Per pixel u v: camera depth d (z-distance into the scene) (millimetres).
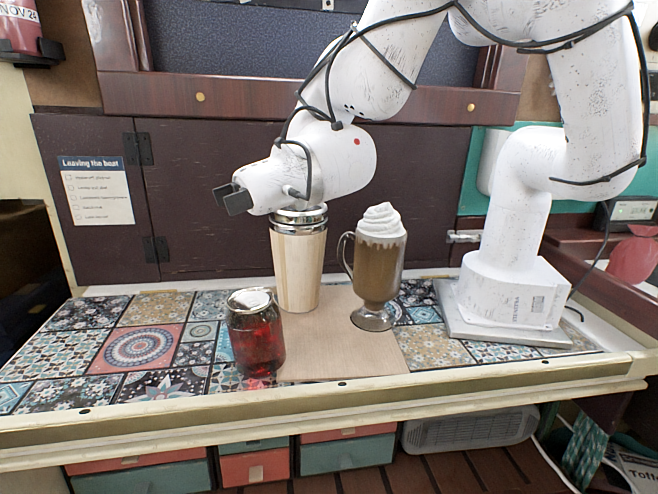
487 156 647
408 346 507
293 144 369
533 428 677
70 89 521
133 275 633
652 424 636
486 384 445
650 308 518
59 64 507
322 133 386
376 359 473
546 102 660
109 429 367
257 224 636
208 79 528
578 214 767
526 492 618
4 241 1383
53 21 487
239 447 566
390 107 376
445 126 639
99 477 538
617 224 746
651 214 762
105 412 365
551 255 695
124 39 494
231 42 563
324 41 586
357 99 375
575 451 699
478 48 634
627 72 326
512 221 501
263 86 544
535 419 666
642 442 1109
